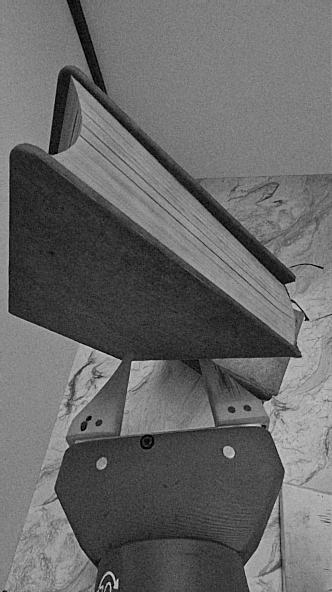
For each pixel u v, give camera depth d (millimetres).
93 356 549
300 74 475
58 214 64
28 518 435
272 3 397
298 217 616
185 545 70
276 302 115
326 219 599
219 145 635
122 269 81
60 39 414
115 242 68
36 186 57
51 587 388
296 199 642
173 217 81
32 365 416
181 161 697
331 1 386
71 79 68
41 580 394
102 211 58
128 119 75
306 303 516
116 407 145
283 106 530
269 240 601
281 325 113
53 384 482
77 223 65
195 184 88
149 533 83
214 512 86
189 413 463
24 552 414
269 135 591
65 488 102
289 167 661
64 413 505
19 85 339
